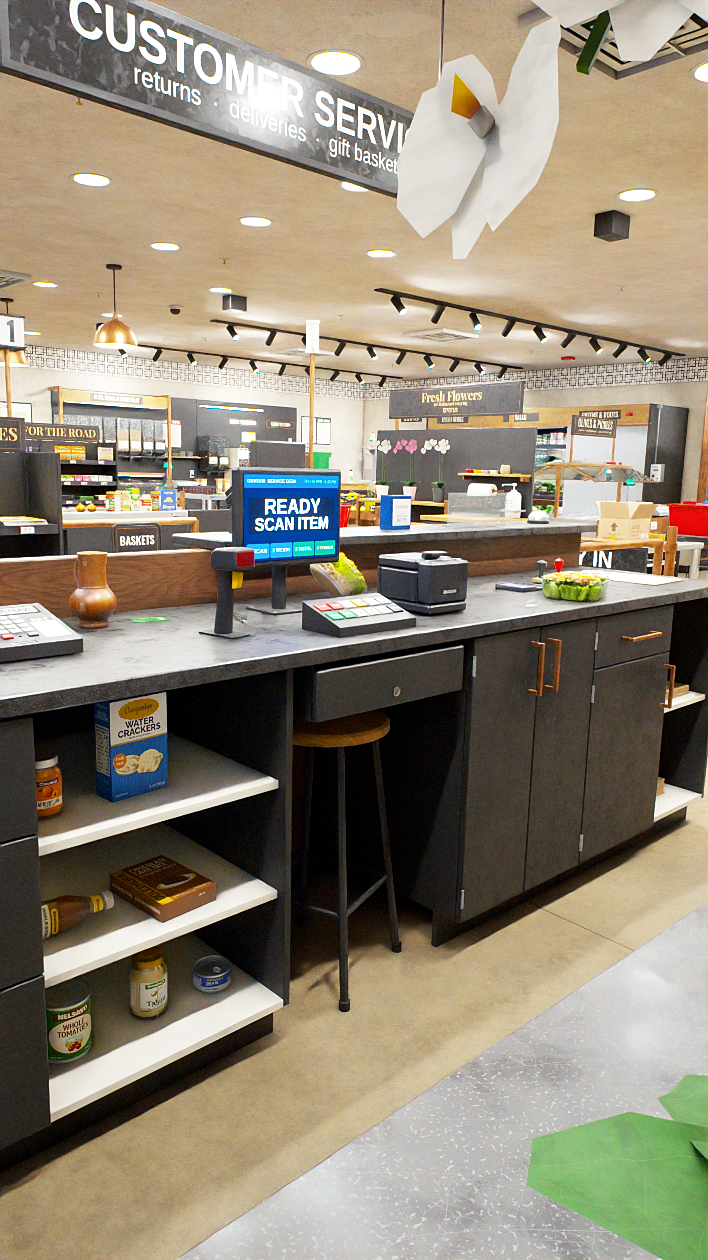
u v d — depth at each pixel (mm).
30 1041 1490
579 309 8152
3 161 4501
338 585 2349
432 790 2303
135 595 2189
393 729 2387
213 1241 416
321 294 7748
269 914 1918
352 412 15632
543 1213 436
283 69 2262
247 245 6091
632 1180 247
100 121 3941
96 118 3908
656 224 5337
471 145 214
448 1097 515
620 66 3238
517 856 2416
